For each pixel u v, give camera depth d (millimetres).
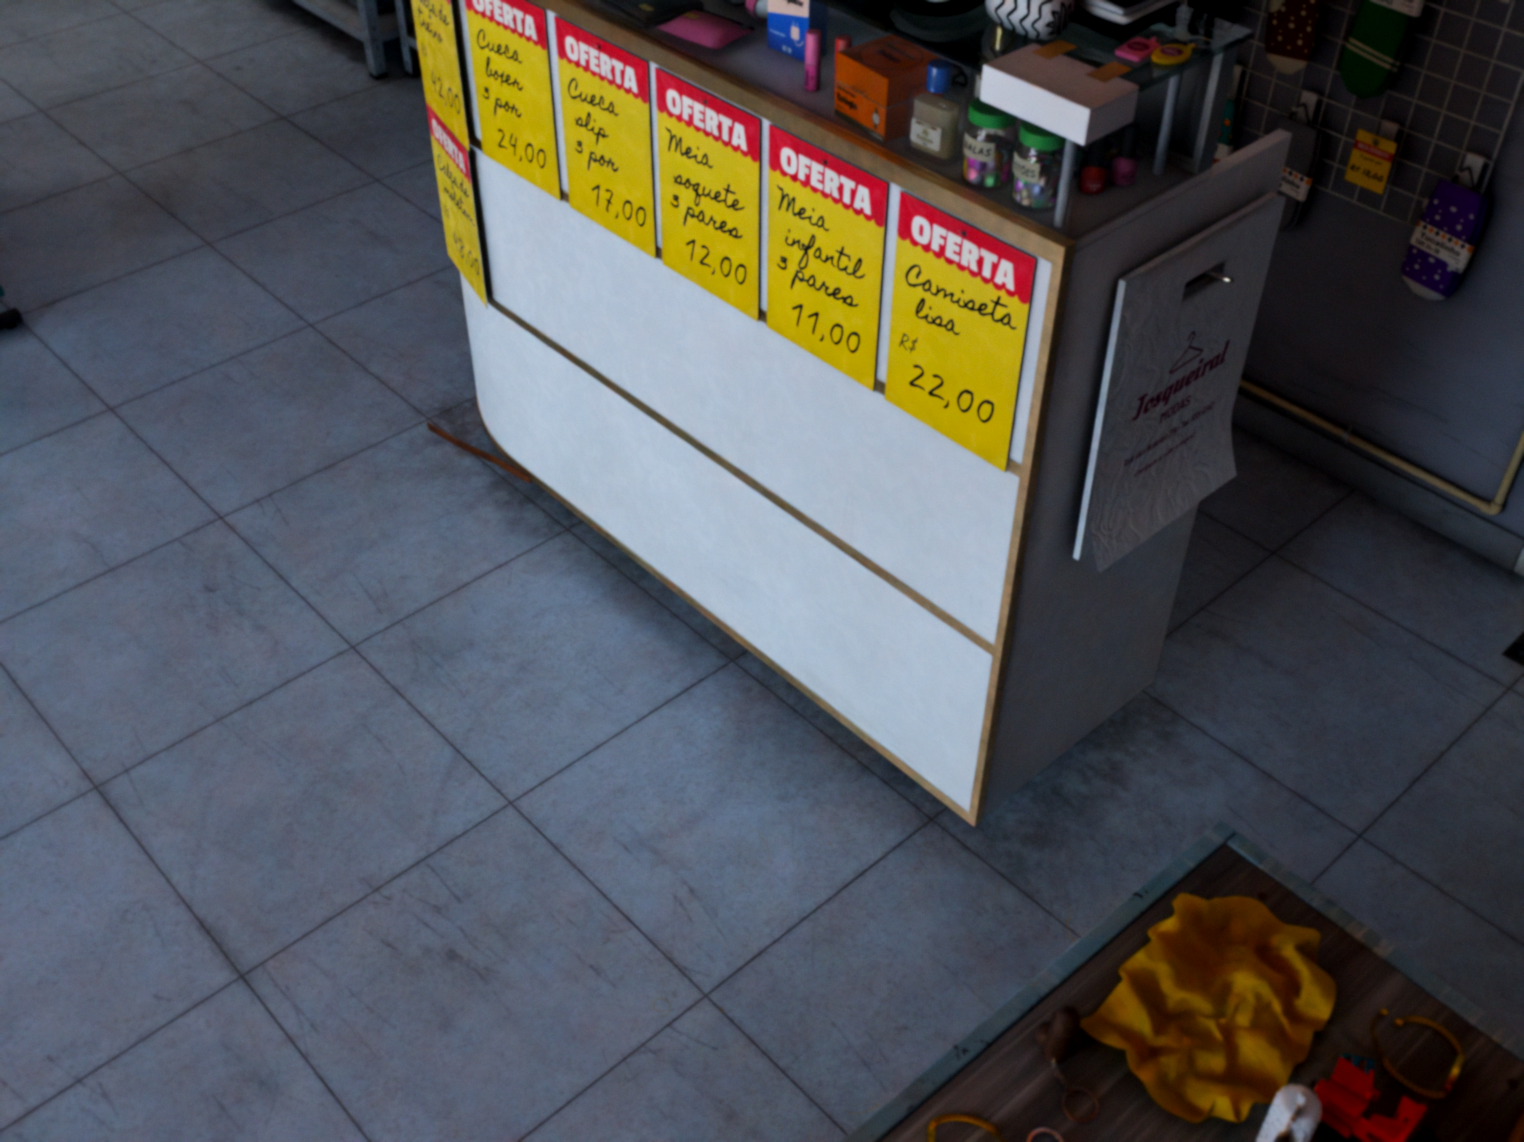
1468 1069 1315
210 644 2611
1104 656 2241
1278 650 2615
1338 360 2846
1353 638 2637
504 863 2279
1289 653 2610
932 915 2215
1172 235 1744
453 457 2991
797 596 2303
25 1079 2019
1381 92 2515
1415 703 2526
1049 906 2228
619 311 2313
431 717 2492
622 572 2750
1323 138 2666
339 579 2733
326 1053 2049
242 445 3016
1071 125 1510
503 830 2324
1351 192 2672
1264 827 2336
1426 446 2789
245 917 2206
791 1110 1992
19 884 2246
